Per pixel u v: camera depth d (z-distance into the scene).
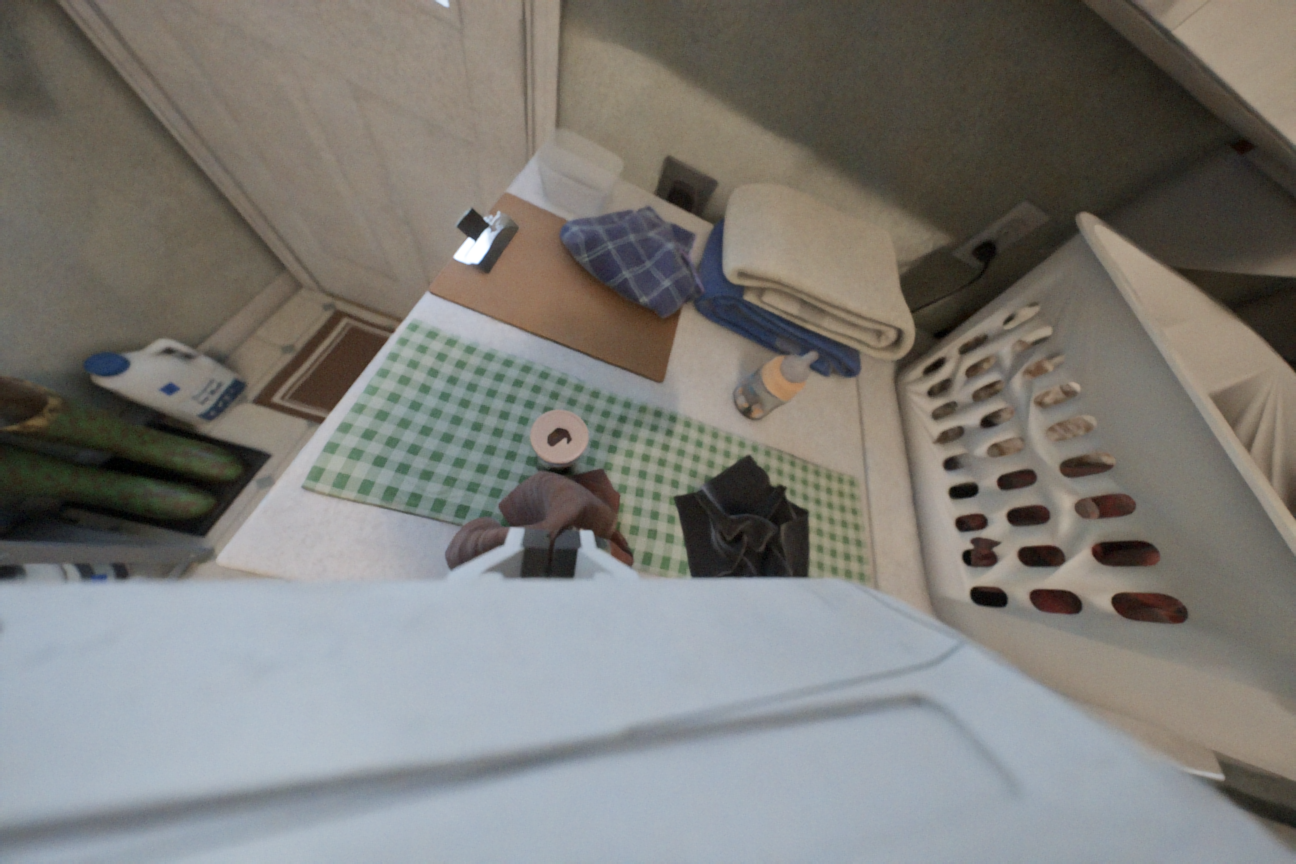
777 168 0.599
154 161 0.812
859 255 0.487
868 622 0.079
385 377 0.331
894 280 0.475
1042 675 0.341
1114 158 0.493
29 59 0.621
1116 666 0.283
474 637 0.055
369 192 0.844
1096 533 0.312
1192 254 0.448
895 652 0.069
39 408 0.749
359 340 1.261
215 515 0.936
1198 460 0.269
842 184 0.598
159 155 0.817
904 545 0.470
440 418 0.334
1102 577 0.301
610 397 0.405
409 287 1.147
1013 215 0.577
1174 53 0.252
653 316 0.481
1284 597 0.221
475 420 0.344
